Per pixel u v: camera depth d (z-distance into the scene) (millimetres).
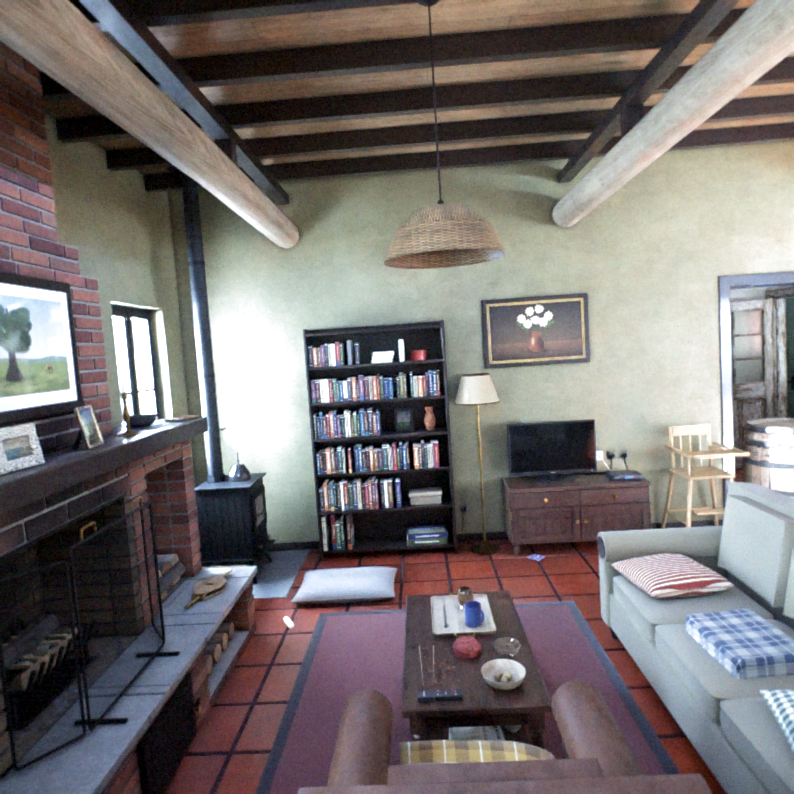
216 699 2989
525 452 4850
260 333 5102
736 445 7033
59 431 2640
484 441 5104
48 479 2108
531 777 1203
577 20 2766
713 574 2878
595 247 4940
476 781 1157
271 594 4280
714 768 2136
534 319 4996
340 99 3396
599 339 4998
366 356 5062
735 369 6969
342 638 3546
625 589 3032
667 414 5027
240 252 5053
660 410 5027
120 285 4112
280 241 4725
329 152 4011
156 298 4675
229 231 5043
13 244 2452
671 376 5001
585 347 4990
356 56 2835
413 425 5094
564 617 3631
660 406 5024
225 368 5138
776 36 1947
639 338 4985
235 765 2513
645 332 4980
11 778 1920
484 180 4930
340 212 4995
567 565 4468
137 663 2478
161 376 4809
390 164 4505
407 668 2408
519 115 3888
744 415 7010
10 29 1583
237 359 5128
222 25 2611
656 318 4967
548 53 2822
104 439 2864
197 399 5169
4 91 2475
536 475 5090
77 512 2437
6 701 1903
